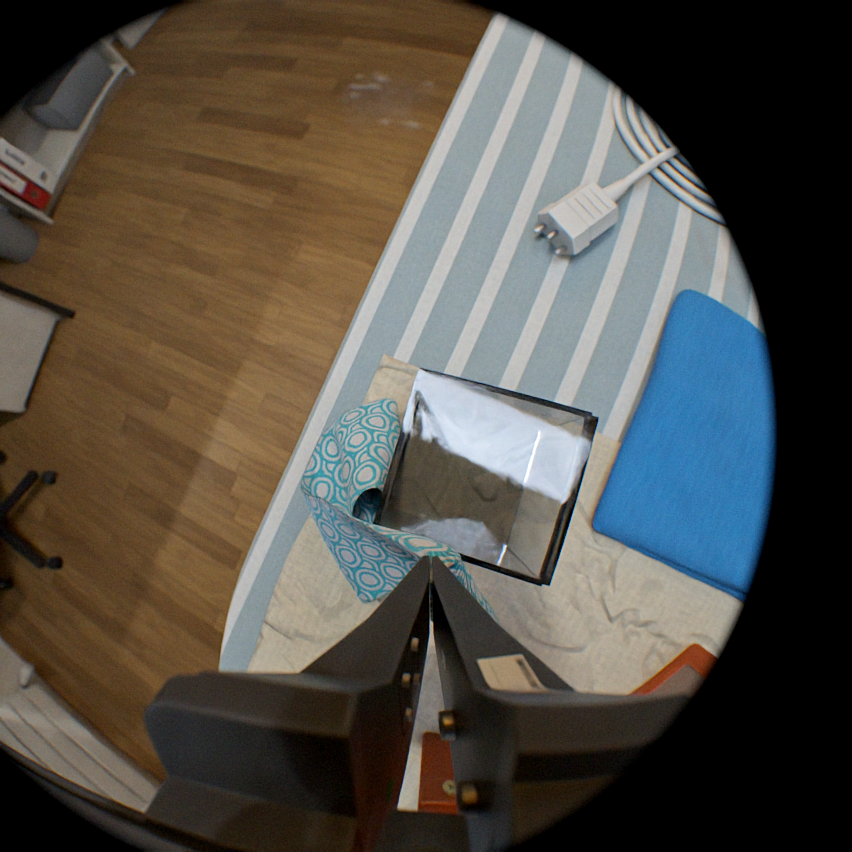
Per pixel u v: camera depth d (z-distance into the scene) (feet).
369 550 0.709
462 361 0.807
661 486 0.670
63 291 4.919
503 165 0.804
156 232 4.585
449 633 0.260
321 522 0.745
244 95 4.417
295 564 0.867
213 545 4.153
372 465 0.670
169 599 4.253
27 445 4.923
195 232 4.441
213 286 4.333
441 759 0.683
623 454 0.691
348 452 0.730
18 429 4.986
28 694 3.928
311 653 0.848
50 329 4.754
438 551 0.384
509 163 0.801
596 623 0.711
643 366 0.718
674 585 0.677
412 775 0.777
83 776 3.346
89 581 4.546
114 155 4.877
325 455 0.853
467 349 0.806
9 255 4.884
